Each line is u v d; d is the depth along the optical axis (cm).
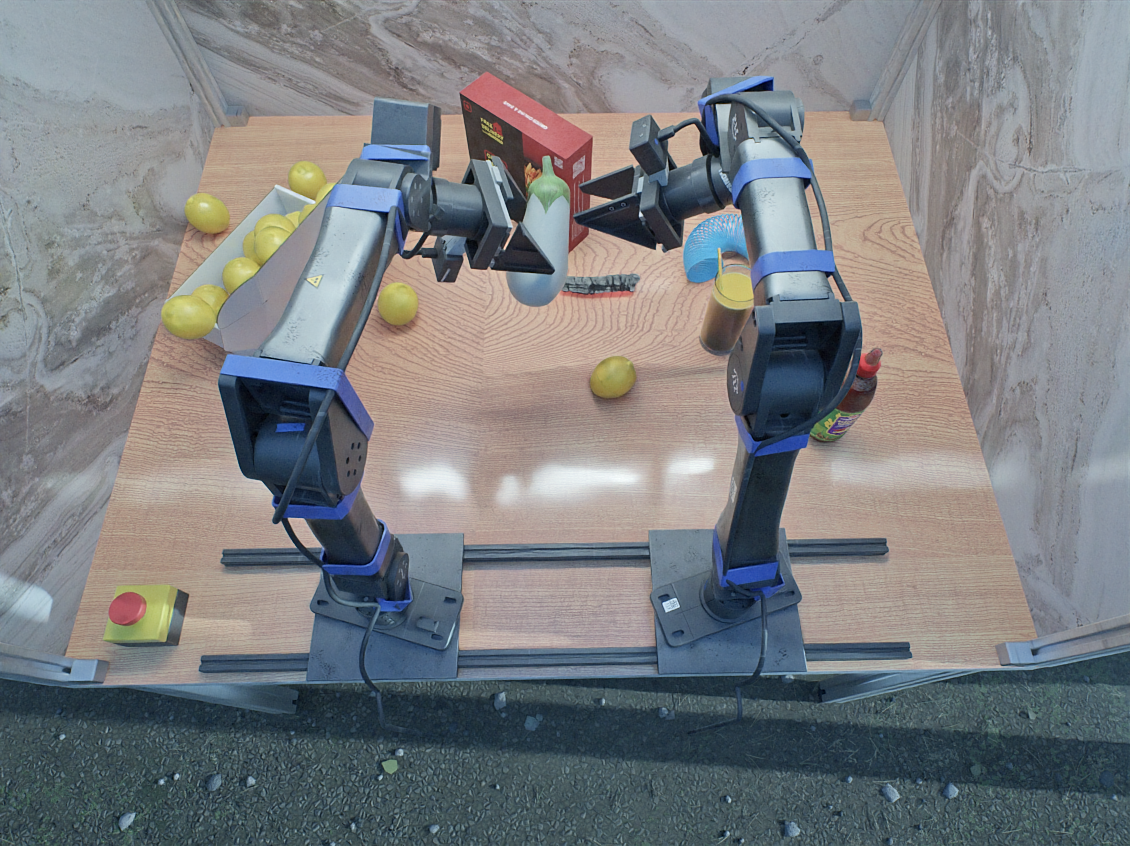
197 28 117.7
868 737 153.6
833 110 135.0
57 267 90.2
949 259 111.7
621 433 104.9
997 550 97.3
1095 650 78.3
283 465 56.8
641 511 99.6
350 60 123.6
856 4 116.1
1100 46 80.1
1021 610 93.7
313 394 52.2
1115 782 150.0
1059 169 86.9
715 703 156.6
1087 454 83.0
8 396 81.9
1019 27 94.0
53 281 89.5
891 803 148.1
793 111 65.2
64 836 144.7
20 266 84.0
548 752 152.0
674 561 93.8
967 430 105.4
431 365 109.9
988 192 101.3
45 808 147.0
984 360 102.9
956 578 95.6
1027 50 92.5
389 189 61.8
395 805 147.5
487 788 148.9
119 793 148.1
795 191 62.6
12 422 82.5
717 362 110.4
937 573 95.9
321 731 153.7
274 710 144.6
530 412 106.4
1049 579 89.8
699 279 117.0
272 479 58.0
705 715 155.5
